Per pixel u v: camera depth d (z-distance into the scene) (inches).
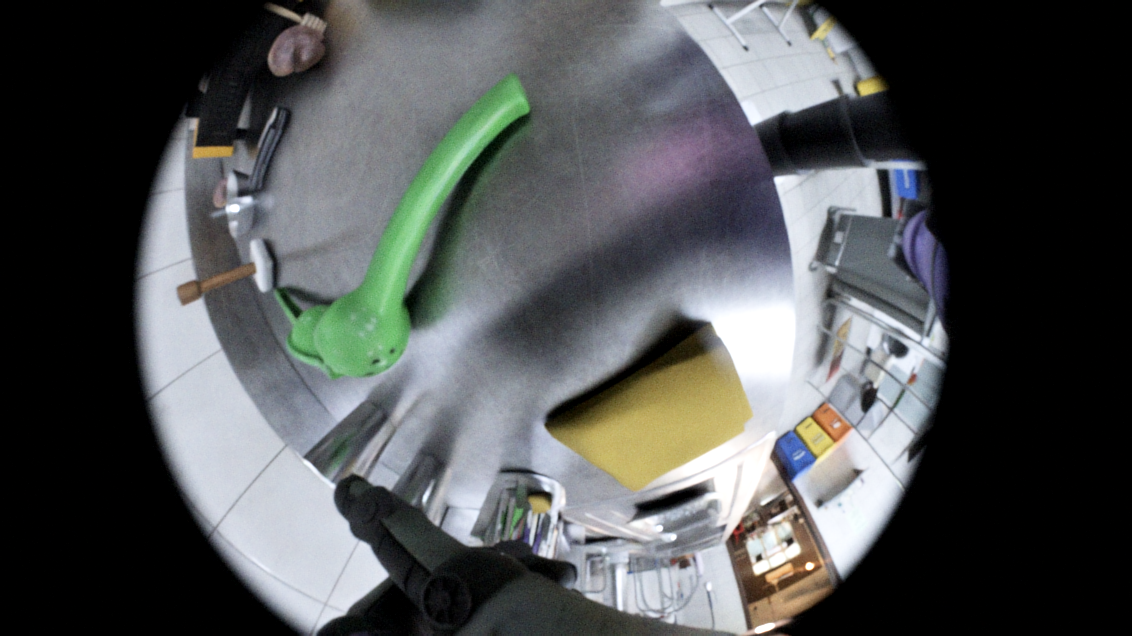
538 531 5.06
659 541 15.47
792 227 27.88
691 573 35.95
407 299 4.86
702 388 4.21
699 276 3.82
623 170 3.30
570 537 10.02
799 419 50.02
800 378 41.94
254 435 4.14
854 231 15.21
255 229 4.79
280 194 4.00
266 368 6.47
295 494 4.49
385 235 3.07
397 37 2.13
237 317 5.28
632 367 4.82
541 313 4.56
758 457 6.49
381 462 10.74
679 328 4.31
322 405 9.22
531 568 2.39
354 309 3.00
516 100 2.51
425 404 6.43
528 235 3.98
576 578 2.27
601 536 13.59
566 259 4.07
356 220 4.19
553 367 5.06
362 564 4.56
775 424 5.38
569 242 3.94
